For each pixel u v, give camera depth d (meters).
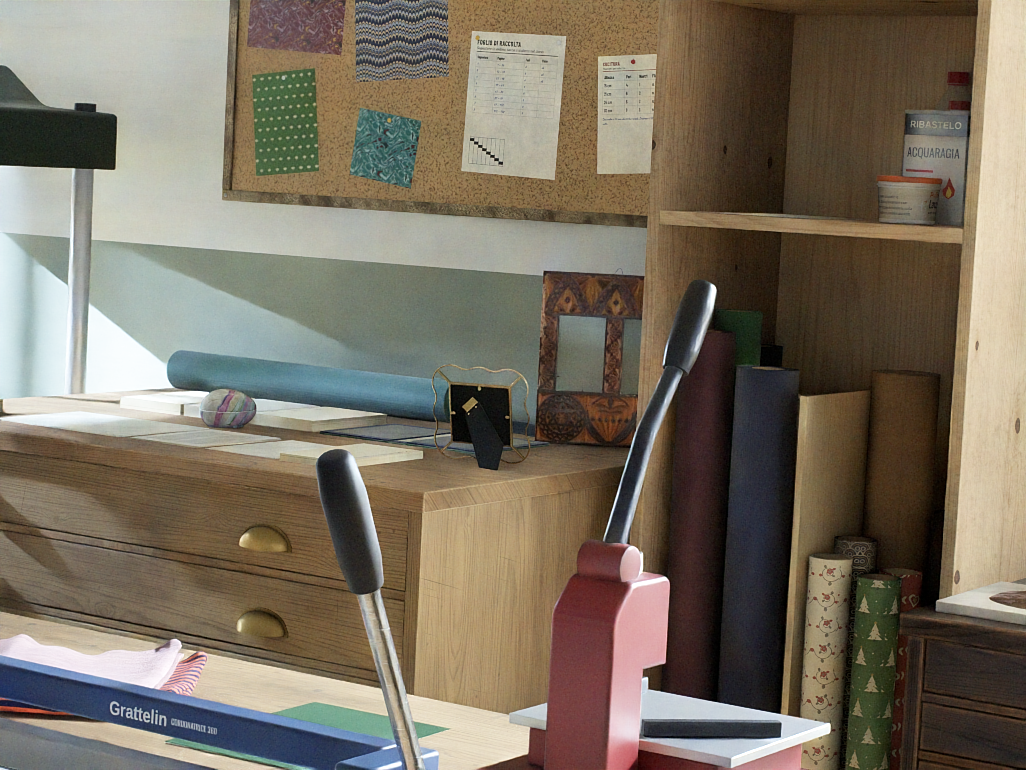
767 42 4.093
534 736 1.910
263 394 4.729
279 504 3.723
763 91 4.097
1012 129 3.628
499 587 3.750
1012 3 3.586
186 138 4.968
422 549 3.575
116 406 4.504
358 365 4.743
